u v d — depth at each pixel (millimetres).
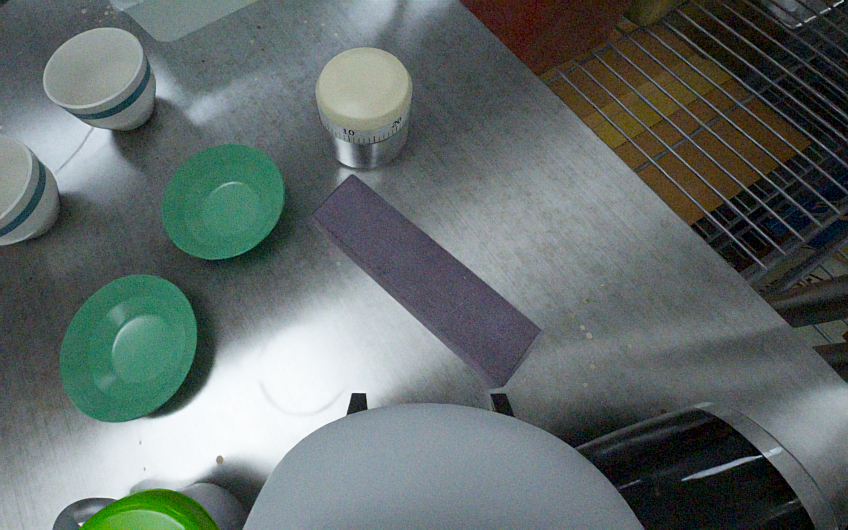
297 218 297
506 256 277
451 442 72
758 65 777
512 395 245
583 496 66
